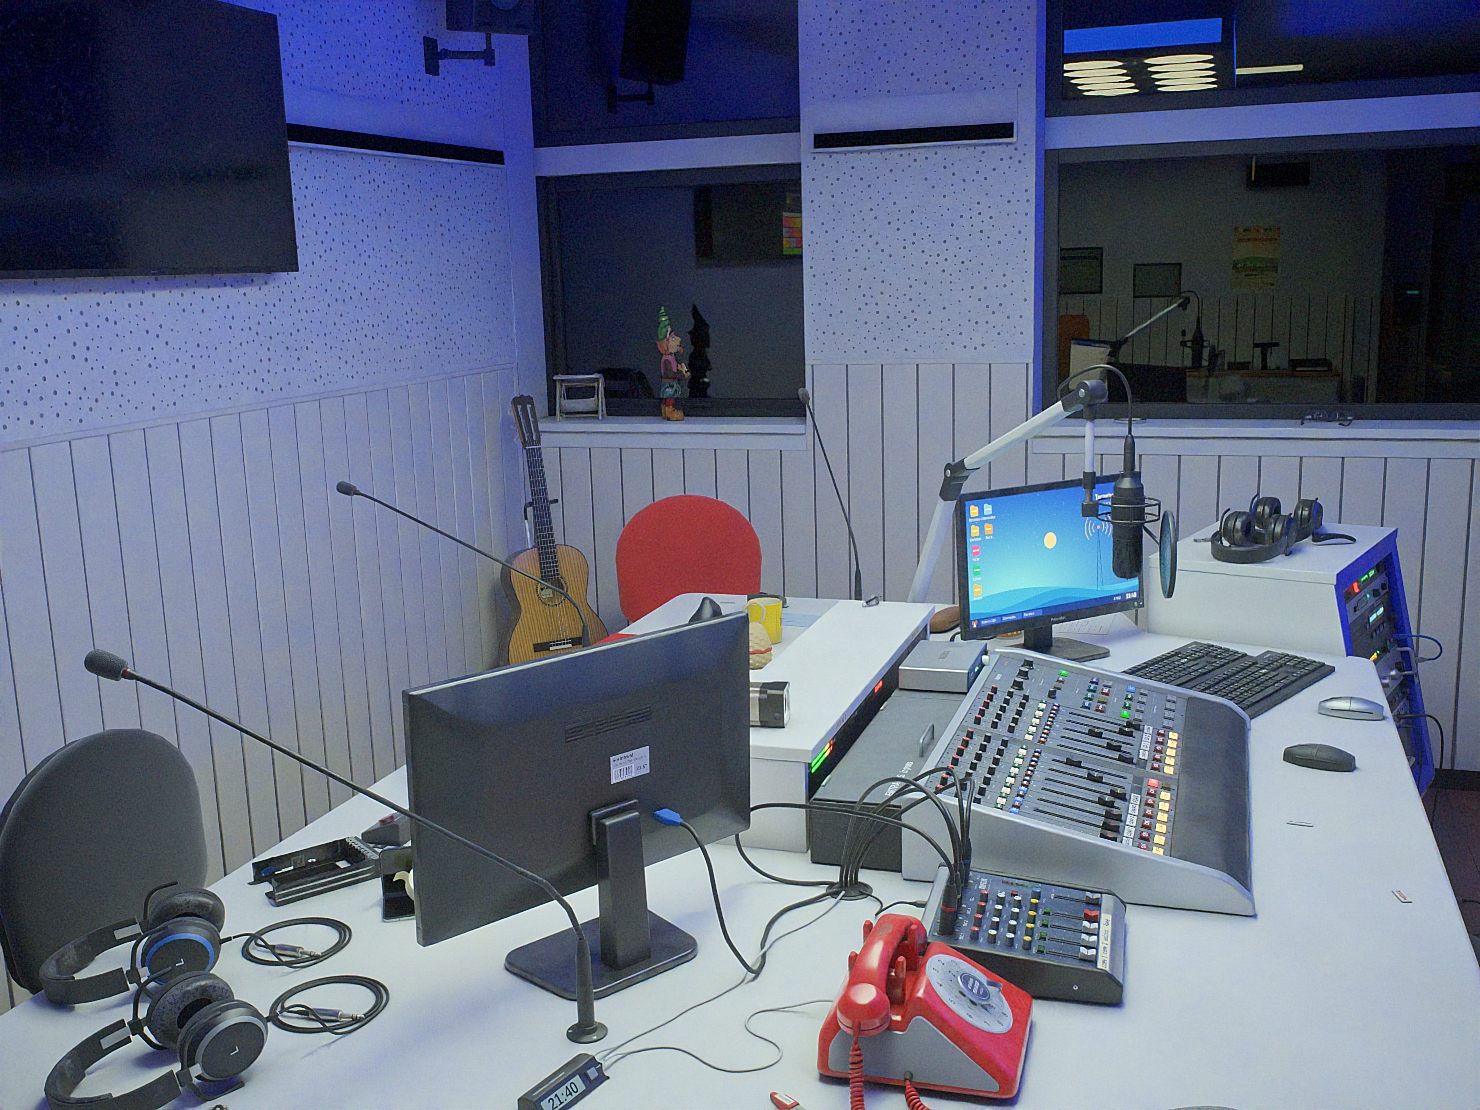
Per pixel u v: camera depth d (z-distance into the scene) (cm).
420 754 164.5
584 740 177.2
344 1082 160.5
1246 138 445.6
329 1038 169.8
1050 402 480.5
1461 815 423.5
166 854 245.5
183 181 337.2
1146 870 196.5
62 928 222.2
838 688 244.8
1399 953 182.4
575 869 179.9
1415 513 431.5
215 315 362.1
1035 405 466.7
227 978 185.1
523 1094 153.3
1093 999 171.7
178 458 350.8
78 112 306.0
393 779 256.1
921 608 298.9
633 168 509.2
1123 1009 170.9
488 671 170.6
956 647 275.5
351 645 423.0
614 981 178.6
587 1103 155.0
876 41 454.7
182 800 251.3
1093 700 261.0
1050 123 462.6
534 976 180.9
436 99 457.7
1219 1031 165.5
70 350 317.4
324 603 409.6
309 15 394.2
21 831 217.2
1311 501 351.2
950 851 204.9
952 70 449.2
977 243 456.9
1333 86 436.2
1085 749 236.4
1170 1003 171.9
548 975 180.6
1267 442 440.4
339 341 412.6
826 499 488.5
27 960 217.2
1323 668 301.9
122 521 333.7
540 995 178.4
